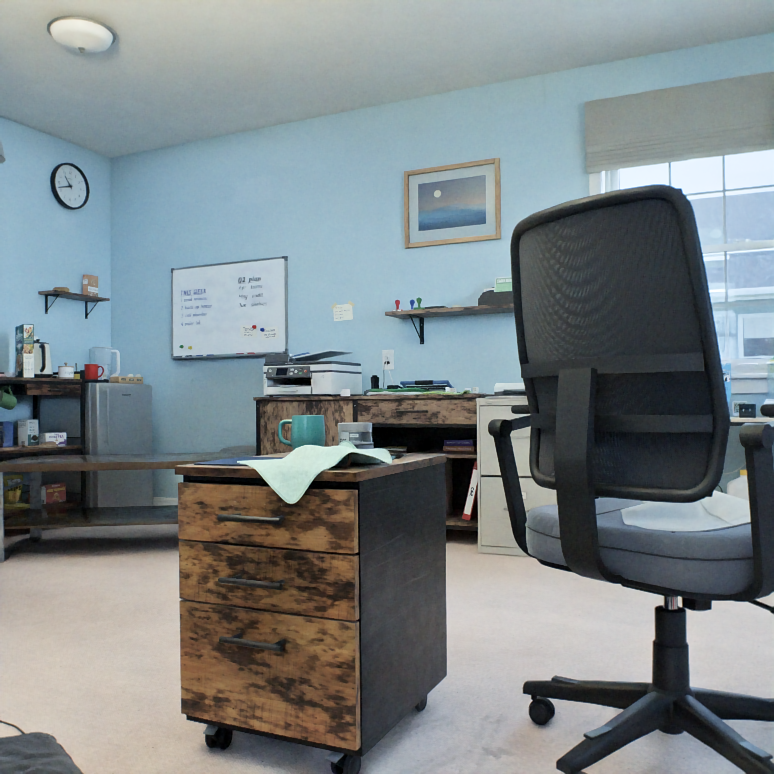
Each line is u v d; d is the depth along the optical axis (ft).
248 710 4.714
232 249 15.795
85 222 16.553
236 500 4.758
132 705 5.753
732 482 10.765
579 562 4.357
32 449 13.452
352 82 13.347
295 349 15.134
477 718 5.470
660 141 12.086
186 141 16.255
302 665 4.550
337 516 4.454
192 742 5.114
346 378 13.625
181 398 16.341
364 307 14.490
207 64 12.548
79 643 7.266
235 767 4.755
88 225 16.631
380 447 13.515
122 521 11.484
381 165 14.353
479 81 13.351
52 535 13.347
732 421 10.567
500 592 9.103
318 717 4.502
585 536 4.271
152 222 16.713
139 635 7.518
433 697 5.875
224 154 15.898
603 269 4.248
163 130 15.573
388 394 12.564
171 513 12.296
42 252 15.492
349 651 4.416
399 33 11.565
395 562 4.924
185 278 16.256
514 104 13.266
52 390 13.686
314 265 14.960
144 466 11.356
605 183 12.865
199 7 10.711
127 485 15.255
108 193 17.183
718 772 4.598
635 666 6.493
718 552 3.948
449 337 13.760
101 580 9.895
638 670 6.394
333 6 10.742
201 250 16.136
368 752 4.951
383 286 14.323
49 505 13.931
